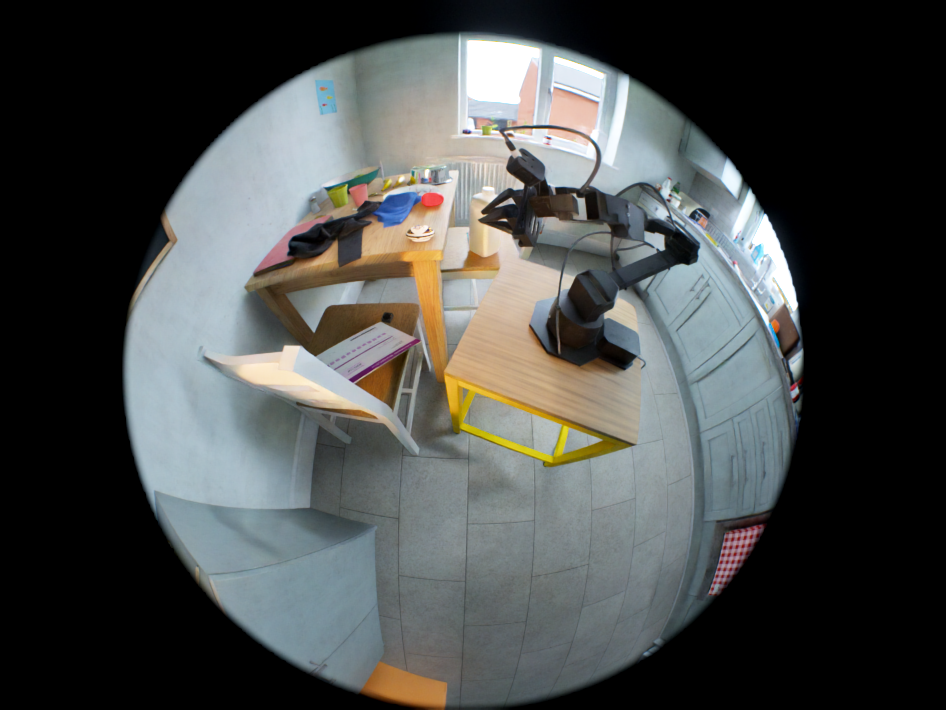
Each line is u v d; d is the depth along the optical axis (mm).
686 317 941
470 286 1444
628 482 859
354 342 623
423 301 620
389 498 861
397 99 590
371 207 552
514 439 993
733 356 555
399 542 765
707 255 620
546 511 832
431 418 1039
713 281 631
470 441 990
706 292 715
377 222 534
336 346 609
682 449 899
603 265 1671
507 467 934
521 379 458
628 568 614
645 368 1170
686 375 972
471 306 1099
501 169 1129
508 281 596
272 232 532
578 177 1116
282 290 548
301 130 348
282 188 474
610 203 207
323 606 252
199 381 314
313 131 420
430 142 974
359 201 605
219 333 392
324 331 712
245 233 395
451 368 468
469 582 678
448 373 464
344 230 473
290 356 215
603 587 586
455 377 465
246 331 522
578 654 316
